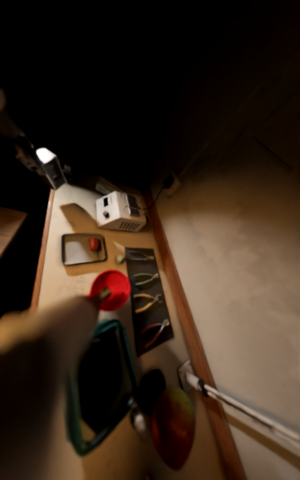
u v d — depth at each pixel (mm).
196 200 487
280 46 298
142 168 895
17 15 1156
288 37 287
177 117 599
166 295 539
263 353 303
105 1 1115
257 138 329
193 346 452
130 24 1252
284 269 278
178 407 283
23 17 1168
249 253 334
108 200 522
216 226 415
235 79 382
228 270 378
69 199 508
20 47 1299
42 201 1283
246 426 326
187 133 540
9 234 470
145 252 588
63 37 1230
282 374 275
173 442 253
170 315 502
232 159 380
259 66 332
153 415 296
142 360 375
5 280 710
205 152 461
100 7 1134
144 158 875
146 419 318
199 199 475
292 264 268
